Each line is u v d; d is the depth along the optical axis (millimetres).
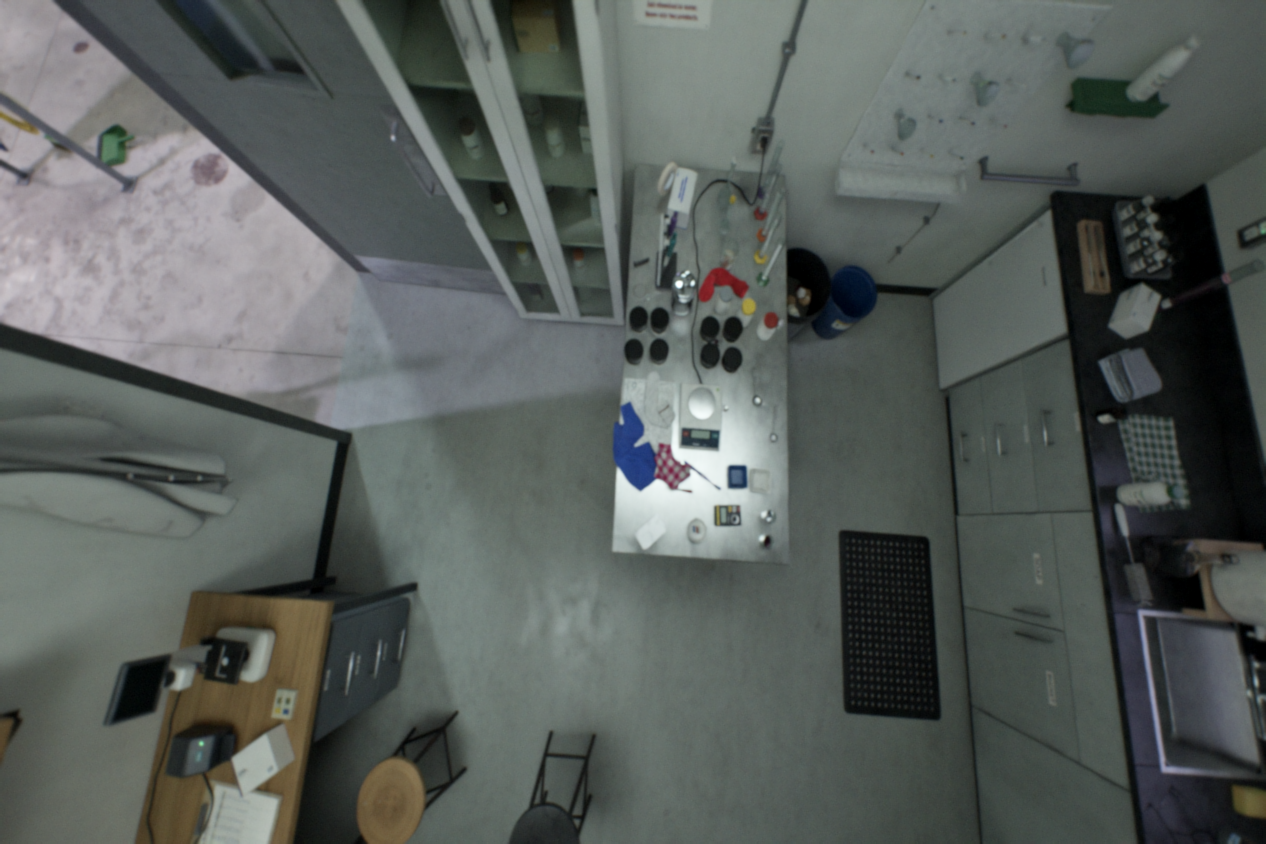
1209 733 1616
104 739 1445
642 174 1905
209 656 1541
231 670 1533
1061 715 1773
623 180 1965
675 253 1825
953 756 2294
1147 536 1623
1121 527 1613
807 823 2231
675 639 2386
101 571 1414
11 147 2905
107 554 1428
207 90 1525
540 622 2395
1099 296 1798
